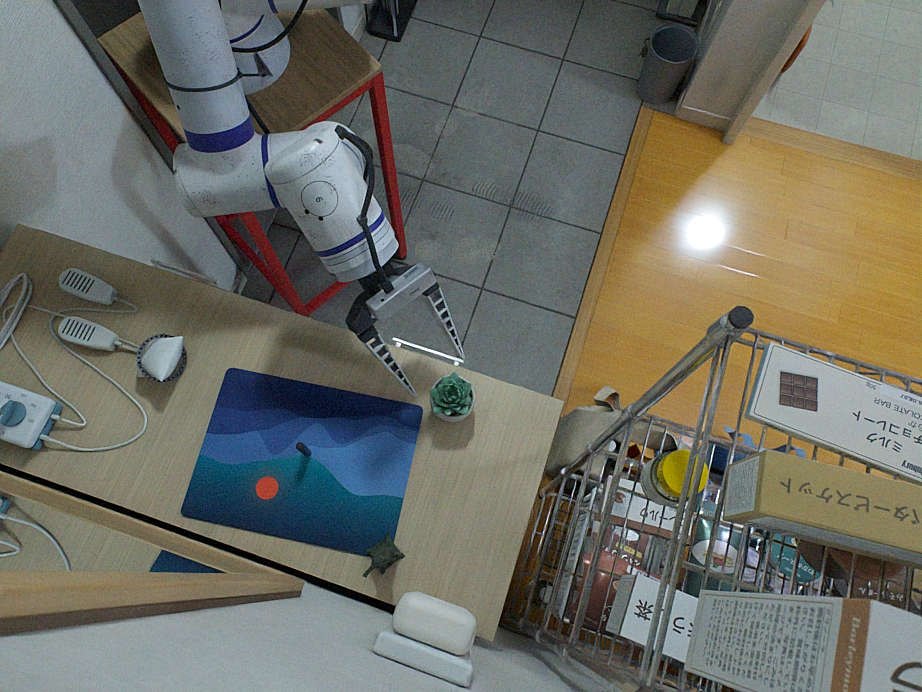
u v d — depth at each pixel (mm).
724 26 1976
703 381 2071
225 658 354
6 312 1120
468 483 1037
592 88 2393
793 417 598
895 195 2265
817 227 2229
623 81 2402
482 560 1003
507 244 2209
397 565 1001
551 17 2486
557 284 2167
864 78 2405
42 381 1081
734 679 455
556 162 2303
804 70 2415
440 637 557
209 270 1927
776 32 1940
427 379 1087
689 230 2226
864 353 2099
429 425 1064
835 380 608
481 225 2230
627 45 2448
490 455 1050
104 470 1042
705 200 2259
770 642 422
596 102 2375
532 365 2085
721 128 2331
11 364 1093
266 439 1054
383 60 2428
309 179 819
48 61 1163
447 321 1004
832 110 2365
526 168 2295
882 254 2200
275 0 1179
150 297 1129
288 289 1804
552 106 2370
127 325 1114
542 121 2353
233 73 869
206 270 1911
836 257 2197
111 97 1335
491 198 2261
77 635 301
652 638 580
